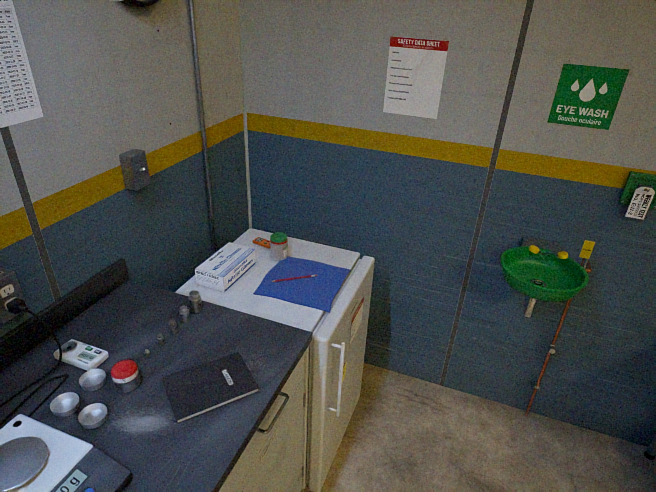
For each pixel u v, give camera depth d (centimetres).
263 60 192.6
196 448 101.2
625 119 155.9
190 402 110.6
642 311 183.9
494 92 166.6
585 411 215.0
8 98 106.9
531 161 172.9
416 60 171.0
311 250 187.4
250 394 114.8
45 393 112.6
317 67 185.7
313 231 223.6
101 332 132.4
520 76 161.3
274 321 139.9
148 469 96.5
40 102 114.6
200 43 168.0
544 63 156.9
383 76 178.1
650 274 176.2
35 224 120.5
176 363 123.1
